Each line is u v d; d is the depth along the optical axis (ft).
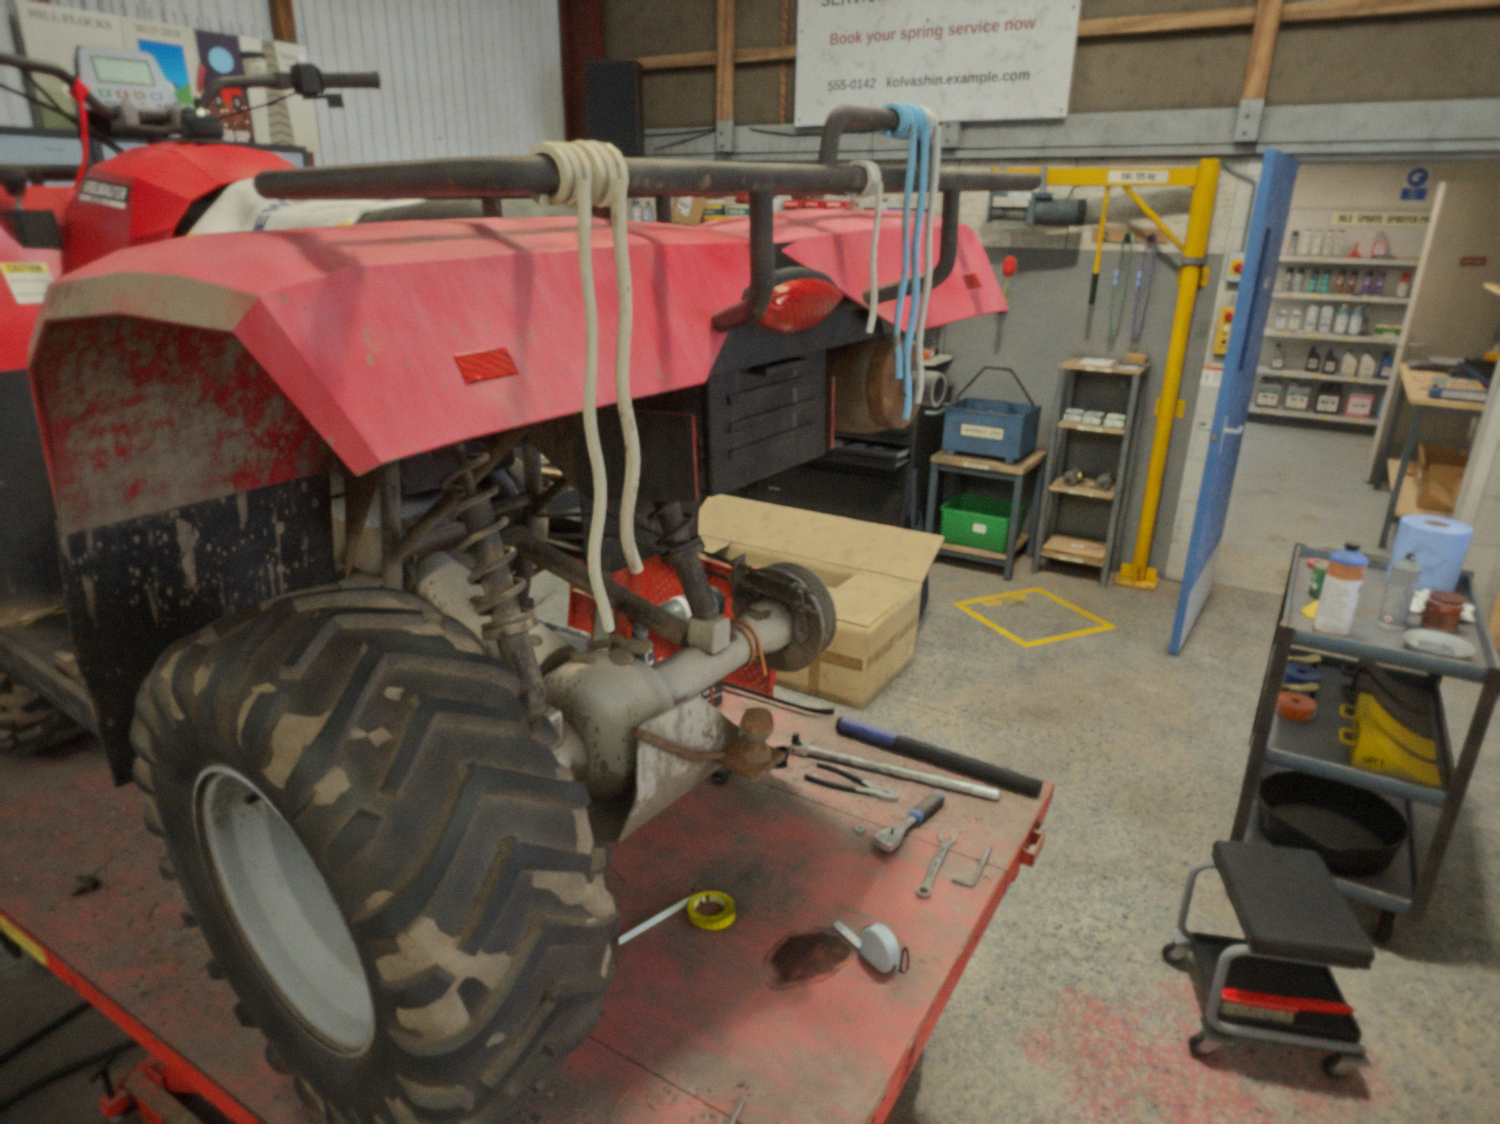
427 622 3.181
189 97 13.311
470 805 2.741
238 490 3.848
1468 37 12.580
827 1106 3.709
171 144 5.310
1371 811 9.149
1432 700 9.396
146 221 4.919
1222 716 12.195
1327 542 18.808
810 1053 3.941
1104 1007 7.687
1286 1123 6.725
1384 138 13.192
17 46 11.772
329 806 2.659
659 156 19.296
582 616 13.362
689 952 4.467
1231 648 14.122
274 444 3.865
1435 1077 7.103
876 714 12.120
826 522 14.505
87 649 3.595
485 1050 2.803
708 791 5.706
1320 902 7.047
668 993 4.232
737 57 17.752
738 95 18.187
